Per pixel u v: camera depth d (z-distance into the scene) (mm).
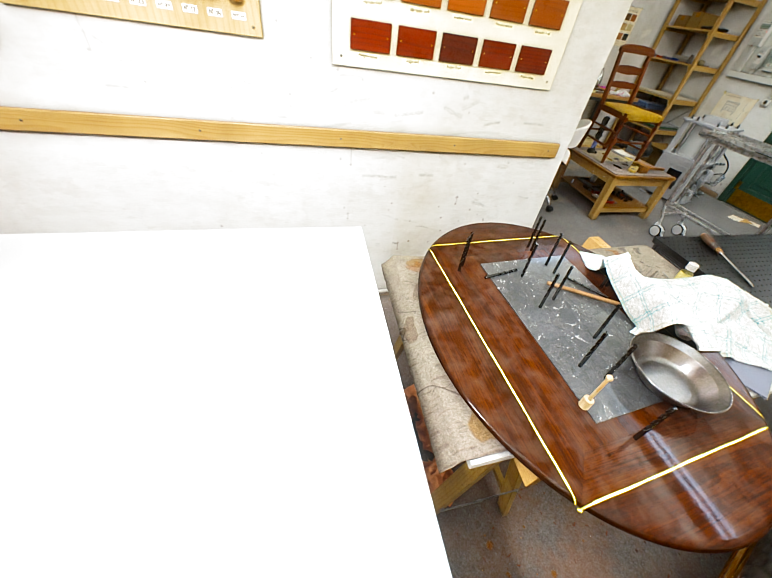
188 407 443
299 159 1338
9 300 531
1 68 958
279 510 371
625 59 4372
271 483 390
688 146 3555
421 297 839
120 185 1235
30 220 1235
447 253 1004
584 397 643
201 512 360
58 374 452
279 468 403
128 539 336
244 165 1300
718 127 3297
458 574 1036
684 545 500
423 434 1311
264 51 1085
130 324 528
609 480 556
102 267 613
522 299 883
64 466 374
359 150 1376
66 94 1030
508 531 1142
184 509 360
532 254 902
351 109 1265
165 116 1131
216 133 1188
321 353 538
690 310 975
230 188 1344
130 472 379
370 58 1163
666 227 3279
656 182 3092
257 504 373
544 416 631
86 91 1038
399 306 889
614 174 2907
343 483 401
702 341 840
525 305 866
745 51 3805
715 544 506
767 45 3622
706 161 2821
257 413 450
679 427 654
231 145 1242
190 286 608
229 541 345
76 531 335
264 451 415
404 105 1305
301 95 1193
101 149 1147
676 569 1127
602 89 4087
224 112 1167
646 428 595
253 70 1110
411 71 1223
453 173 1559
